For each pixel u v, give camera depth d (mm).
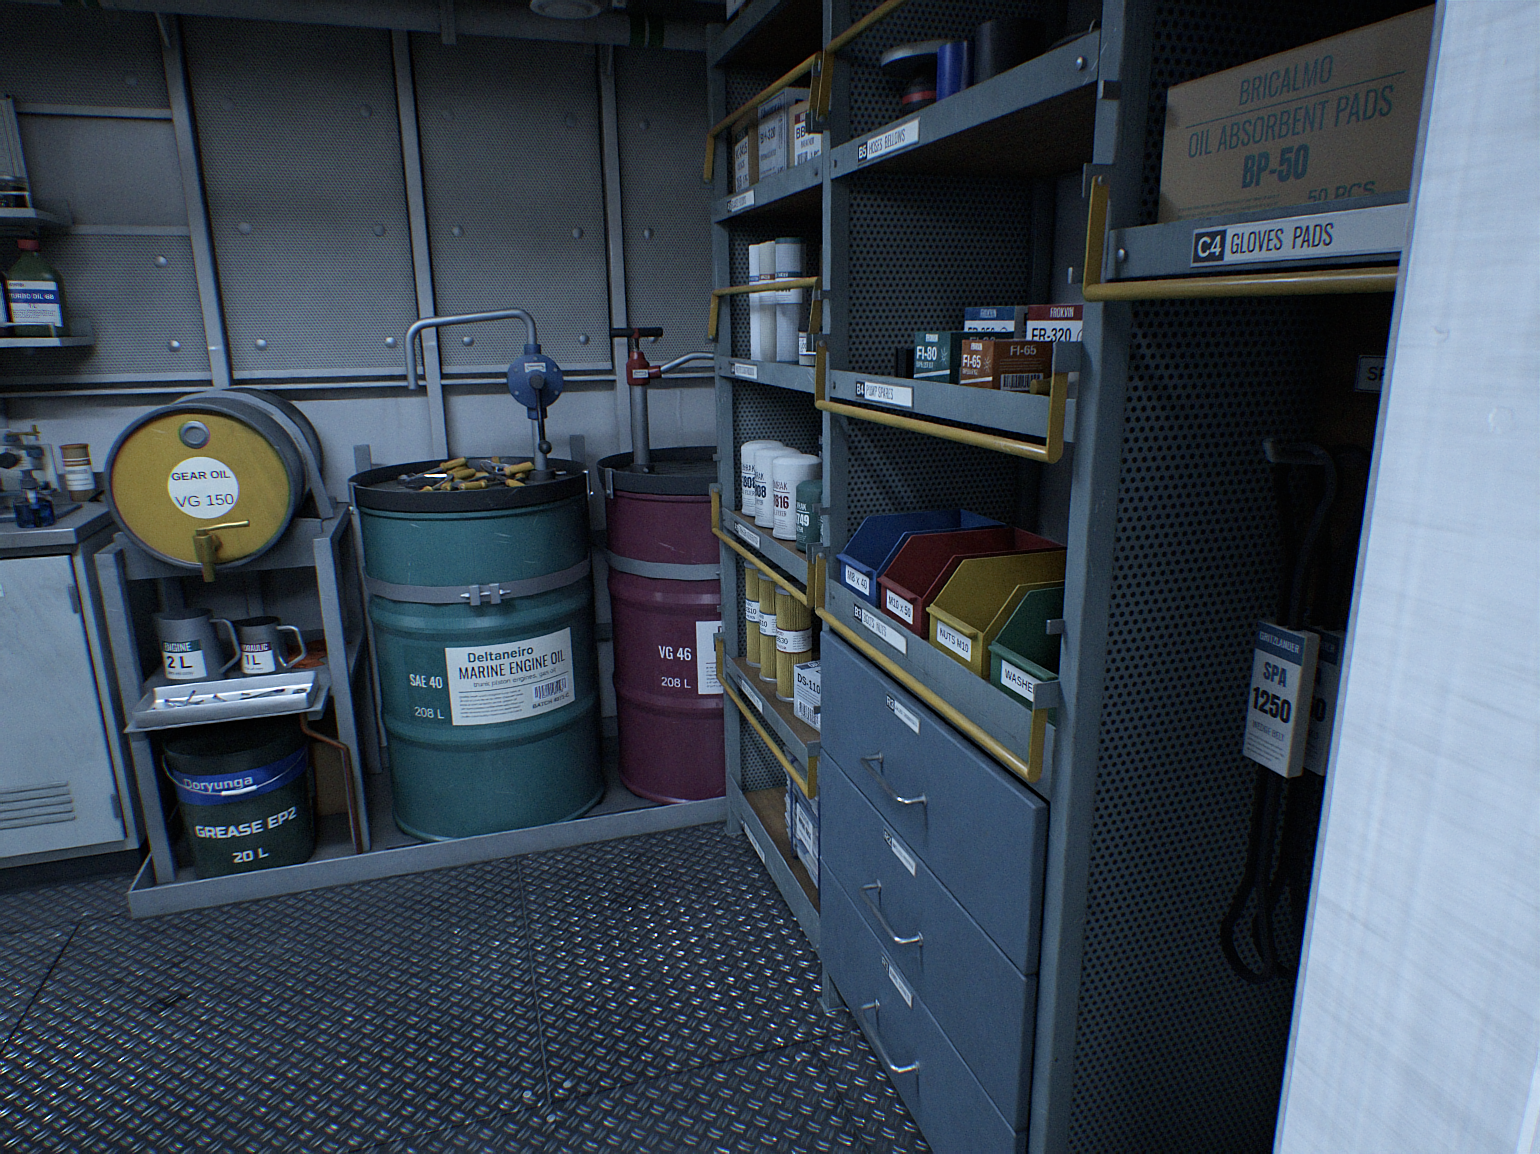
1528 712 261
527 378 2449
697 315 3090
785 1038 1895
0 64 2422
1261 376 1044
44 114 2487
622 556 2666
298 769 2458
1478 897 279
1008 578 1426
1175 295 817
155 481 2198
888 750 1505
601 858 2536
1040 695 1072
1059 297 1722
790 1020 1943
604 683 3317
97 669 2312
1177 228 844
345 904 2349
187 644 2368
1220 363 1024
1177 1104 1277
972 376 1274
